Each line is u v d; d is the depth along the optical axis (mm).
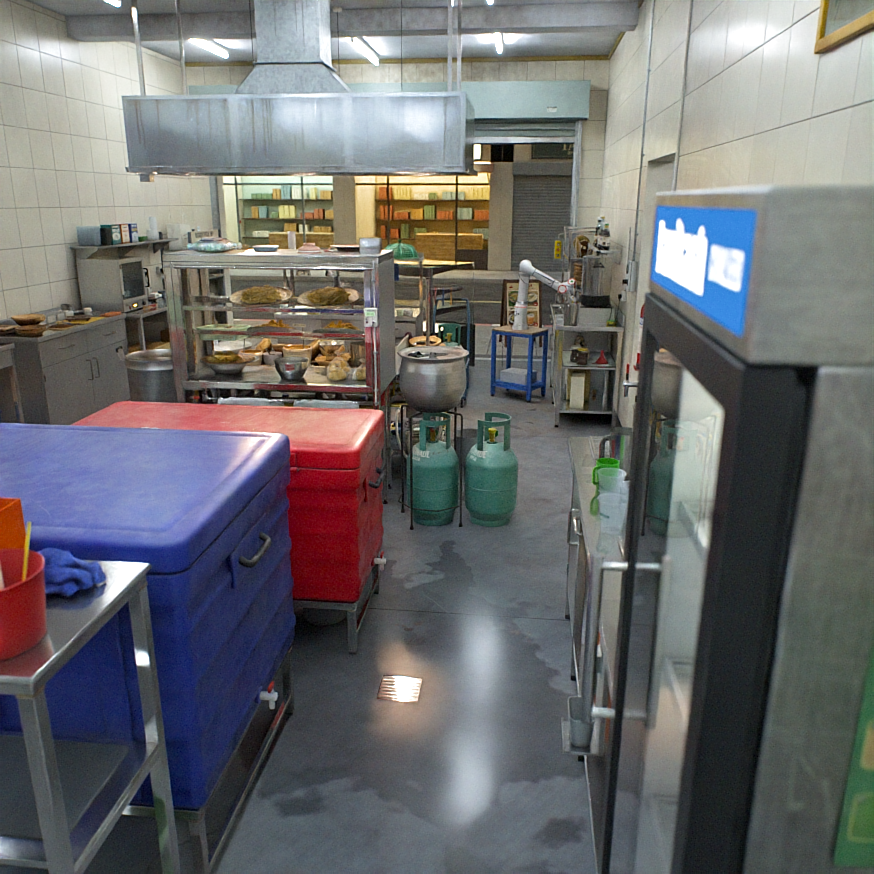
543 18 6208
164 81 8452
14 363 5529
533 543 4343
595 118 8504
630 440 2822
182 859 2257
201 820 2059
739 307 712
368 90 8363
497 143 8646
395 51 8147
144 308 7166
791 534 728
